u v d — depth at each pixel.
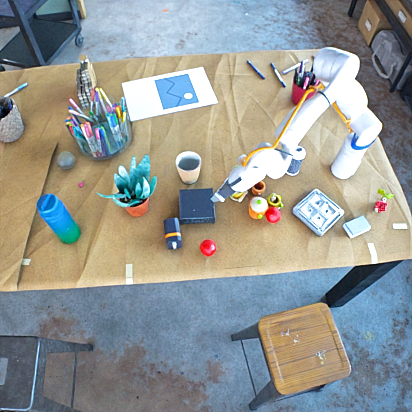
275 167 0.933
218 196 1.179
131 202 1.280
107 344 2.022
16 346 1.438
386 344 2.011
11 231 1.371
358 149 1.323
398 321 2.076
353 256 1.331
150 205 1.442
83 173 1.521
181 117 1.678
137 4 3.729
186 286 2.196
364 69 3.199
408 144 2.756
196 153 1.433
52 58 3.009
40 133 1.636
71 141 1.610
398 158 2.686
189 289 2.187
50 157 1.532
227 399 1.879
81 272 1.302
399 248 1.345
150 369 1.956
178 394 1.892
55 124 1.663
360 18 3.461
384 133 2.811
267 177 1.509
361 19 3.443
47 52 3.033
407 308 2.114
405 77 2.938
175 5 3.709
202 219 1.373
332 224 1.376
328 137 1.619
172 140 1.609
